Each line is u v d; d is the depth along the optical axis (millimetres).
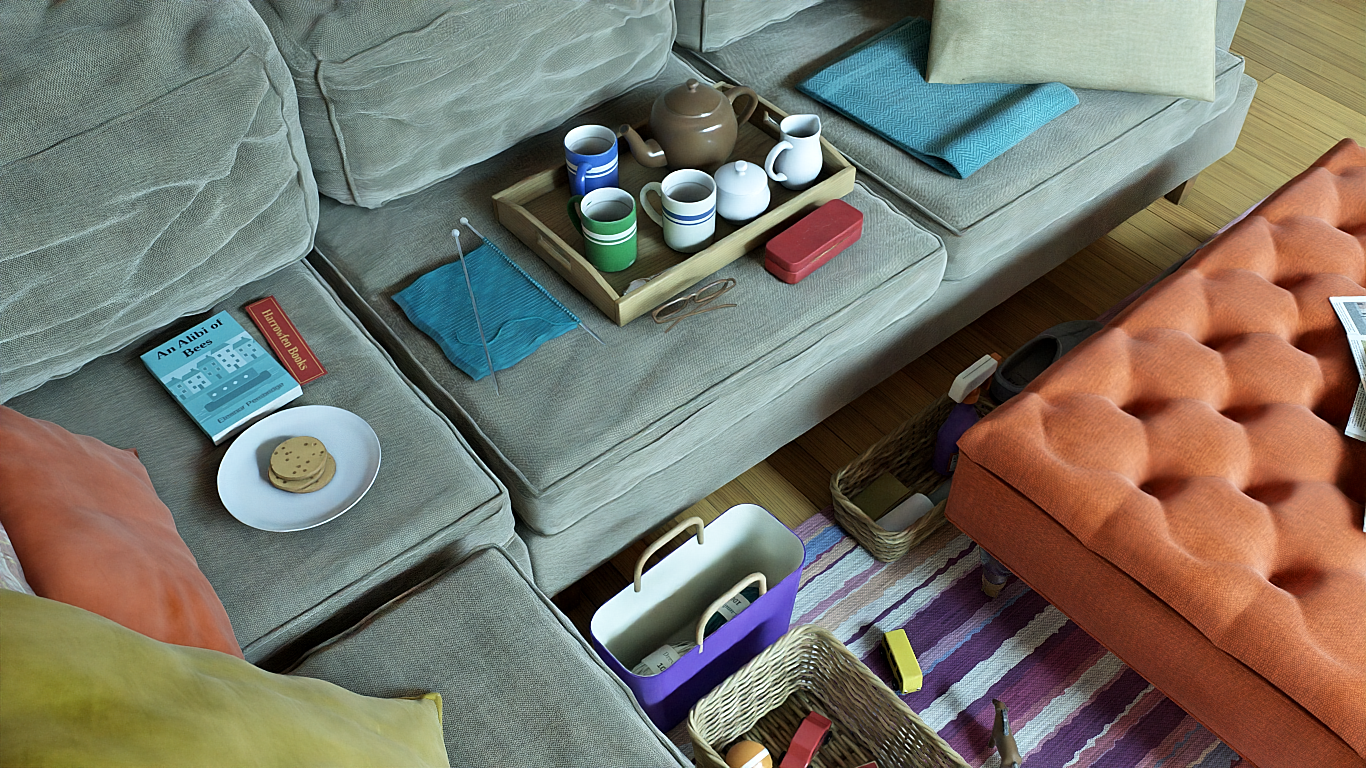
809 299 1714
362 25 1659
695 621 1839
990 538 1646
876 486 1978
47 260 1440
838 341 1751
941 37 2011
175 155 1471
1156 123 2016
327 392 1609
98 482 1343
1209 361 1628
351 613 1425
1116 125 1975
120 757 836
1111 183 2028
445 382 1627
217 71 1507
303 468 1478
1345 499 1472
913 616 1846
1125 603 1487
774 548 1770
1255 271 1764
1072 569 1535
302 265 1796
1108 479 1496
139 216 1490
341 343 1674
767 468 2049
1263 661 1357
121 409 1583
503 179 1901
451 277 1735
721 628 1609
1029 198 1888
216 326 1658
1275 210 1847
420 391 1639
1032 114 1932
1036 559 1583
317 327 1694
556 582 1700
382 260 1779
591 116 2012
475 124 1786
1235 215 2482
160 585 1249
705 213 1710
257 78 1527
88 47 1467
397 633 1351
